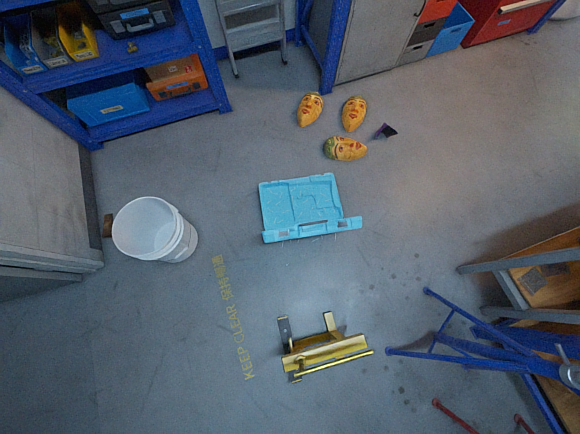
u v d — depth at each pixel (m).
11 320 1.358
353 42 1.556
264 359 1.308
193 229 1.470
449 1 1.573
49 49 1.261
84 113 1.516
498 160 1.701
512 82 1.921
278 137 1.745
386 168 1.674
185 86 1.656
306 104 1.712
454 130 1.776
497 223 1.557
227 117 1.796
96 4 1.129
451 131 1.773
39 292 1.405
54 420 1.217
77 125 1.515
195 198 1.594
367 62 1.752
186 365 1.296
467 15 1.847
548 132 1.777
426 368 1.301
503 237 1.528
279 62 1.967
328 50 1.538
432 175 1.660
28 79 1.203
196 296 1.405
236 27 1.796
